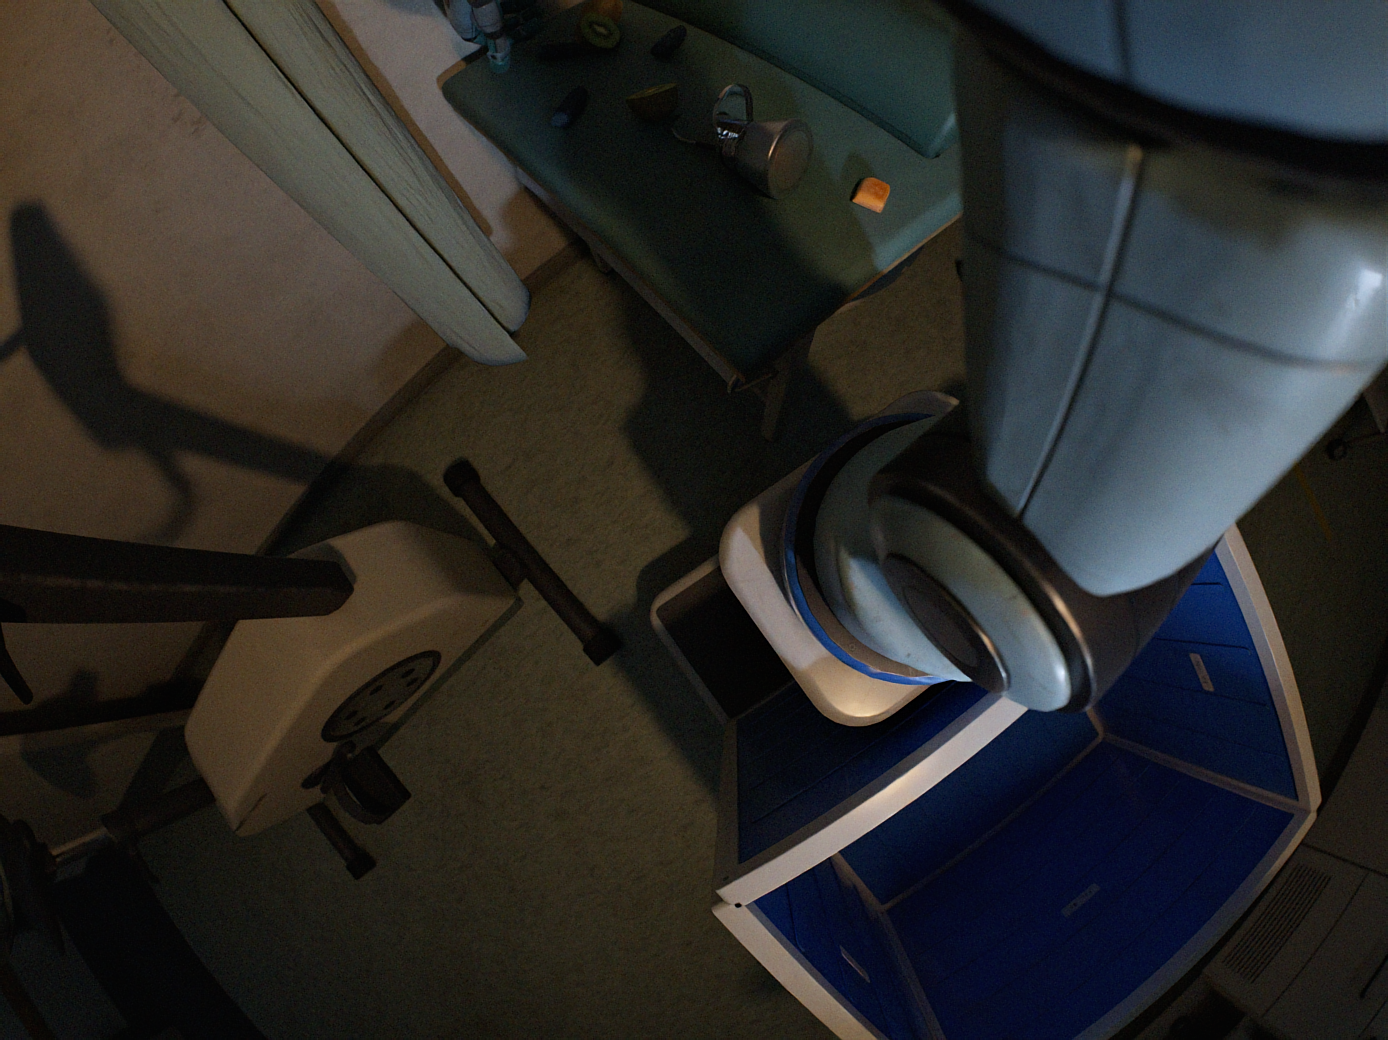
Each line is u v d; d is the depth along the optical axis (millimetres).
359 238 379
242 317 599
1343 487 1018
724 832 429
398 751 1003
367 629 532
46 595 160
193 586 299
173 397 572
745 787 516
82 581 190
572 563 1050
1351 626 956
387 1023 883
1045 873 596
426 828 977
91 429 450
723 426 1079
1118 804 611
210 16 124
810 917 443
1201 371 63
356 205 340
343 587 508
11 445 308
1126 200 55
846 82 458
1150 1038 705
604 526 1058
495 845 972
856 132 482
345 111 282
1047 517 132
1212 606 410
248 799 519
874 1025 335
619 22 520
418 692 829
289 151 255
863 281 474
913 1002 488
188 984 850
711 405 1086
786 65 487
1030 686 164
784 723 646
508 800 987
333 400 907
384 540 625
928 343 1095
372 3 373
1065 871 571
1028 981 432
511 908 949
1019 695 177
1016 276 88
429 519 1069
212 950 892
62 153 182
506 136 498
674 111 491
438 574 661
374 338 877
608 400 1093
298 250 601
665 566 1045
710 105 491
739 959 926
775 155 407
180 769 990
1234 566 357
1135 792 605
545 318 1123
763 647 843
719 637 847
